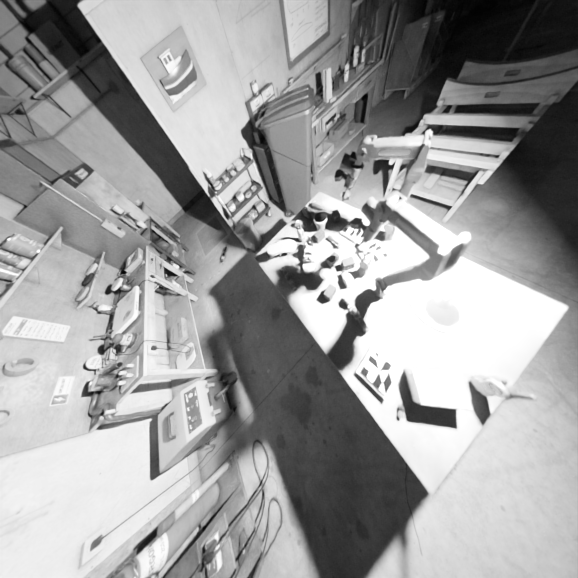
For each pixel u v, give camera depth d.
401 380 0.595
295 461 1.192
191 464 1.381
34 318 1.069
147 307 1.442
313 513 1.040
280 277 1.040
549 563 0.698
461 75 1.539
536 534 0.737
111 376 1.061
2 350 0.877
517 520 0.770
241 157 2.218
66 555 0.702
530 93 1.169
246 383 1.601
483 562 0.756
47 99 2.312
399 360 0.623
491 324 0.567
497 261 1.263
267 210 2.590
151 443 1.227
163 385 1.606
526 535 0.745
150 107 1.481
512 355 0.516
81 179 1.621
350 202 2.169
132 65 1.297
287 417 1.339
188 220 4.052
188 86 1.546
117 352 1.225
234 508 1.102
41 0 1.975
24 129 2.073
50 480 0.778
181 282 2.478
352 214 1.048
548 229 1.227
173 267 2.392
